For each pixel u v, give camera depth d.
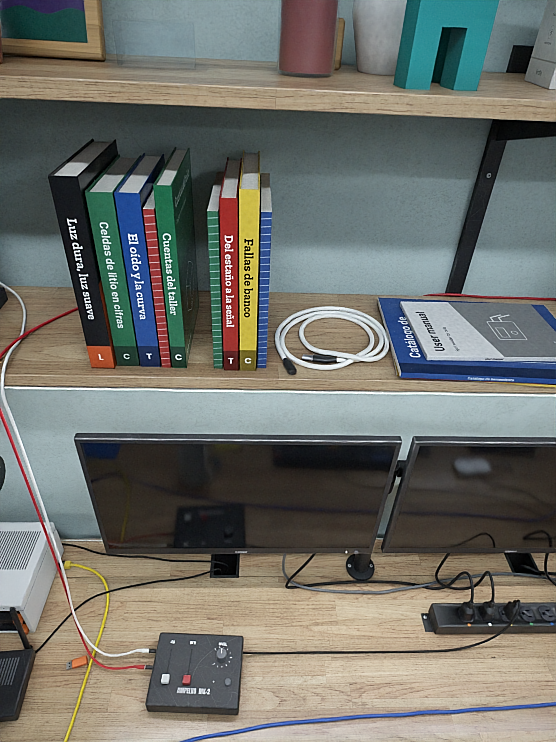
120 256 0.553
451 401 1.002
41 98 0.438
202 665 0.948
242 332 0.611
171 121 0.678
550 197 0.757
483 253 0.810
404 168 0.725
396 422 1.033
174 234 0.536
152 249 0.547
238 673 0.940
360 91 0.443
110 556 1.165
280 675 0.975
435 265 0.820
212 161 0.711
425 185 0.741
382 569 1.168
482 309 0.760
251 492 0.884
